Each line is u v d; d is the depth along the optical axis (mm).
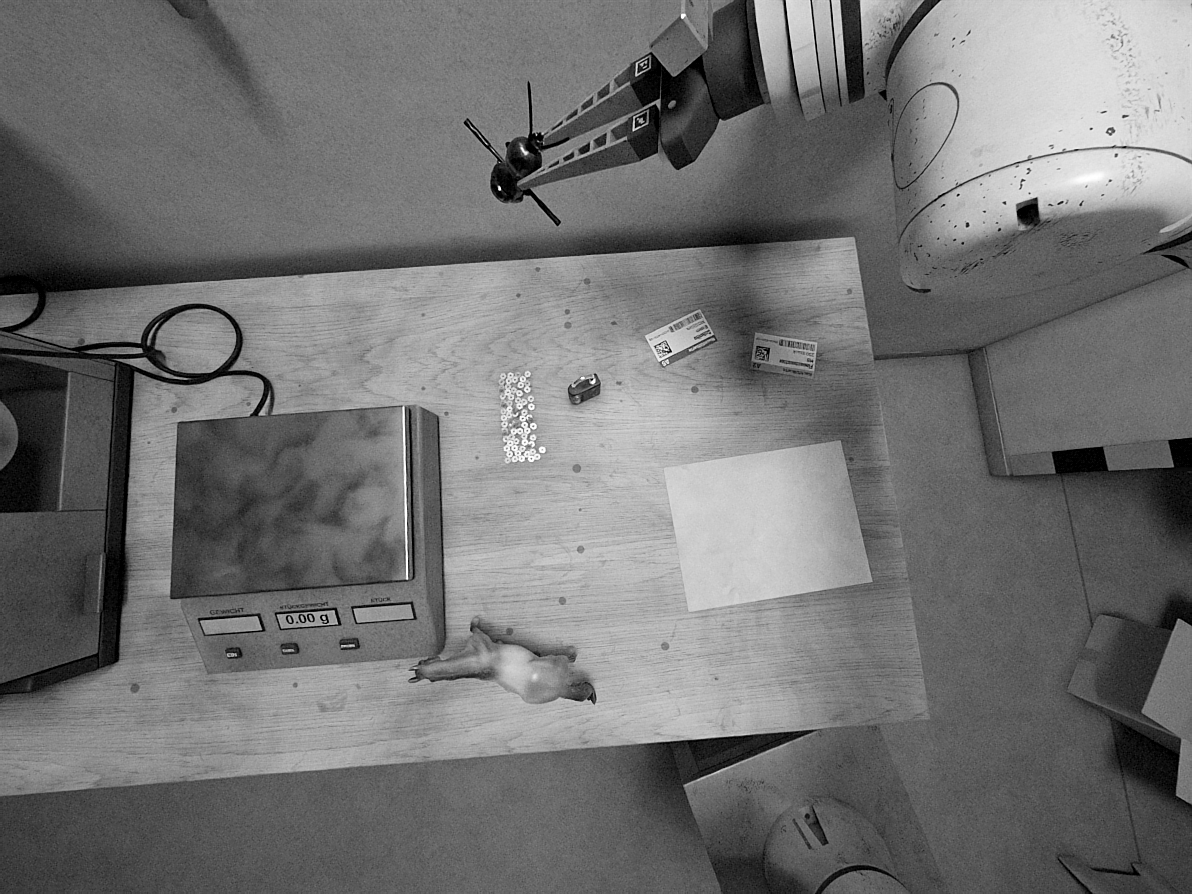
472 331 717
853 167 617
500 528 679
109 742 640
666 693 650
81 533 614
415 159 545
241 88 440
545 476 689
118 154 506
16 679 549
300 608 589
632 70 340
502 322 719
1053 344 1346
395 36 403
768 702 649
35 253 670
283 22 384
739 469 691
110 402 664
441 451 693
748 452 694
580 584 669
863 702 650
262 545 567
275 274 776
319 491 576
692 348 713
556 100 479
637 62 339
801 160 596
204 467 579
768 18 253
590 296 725
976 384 1618
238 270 755
